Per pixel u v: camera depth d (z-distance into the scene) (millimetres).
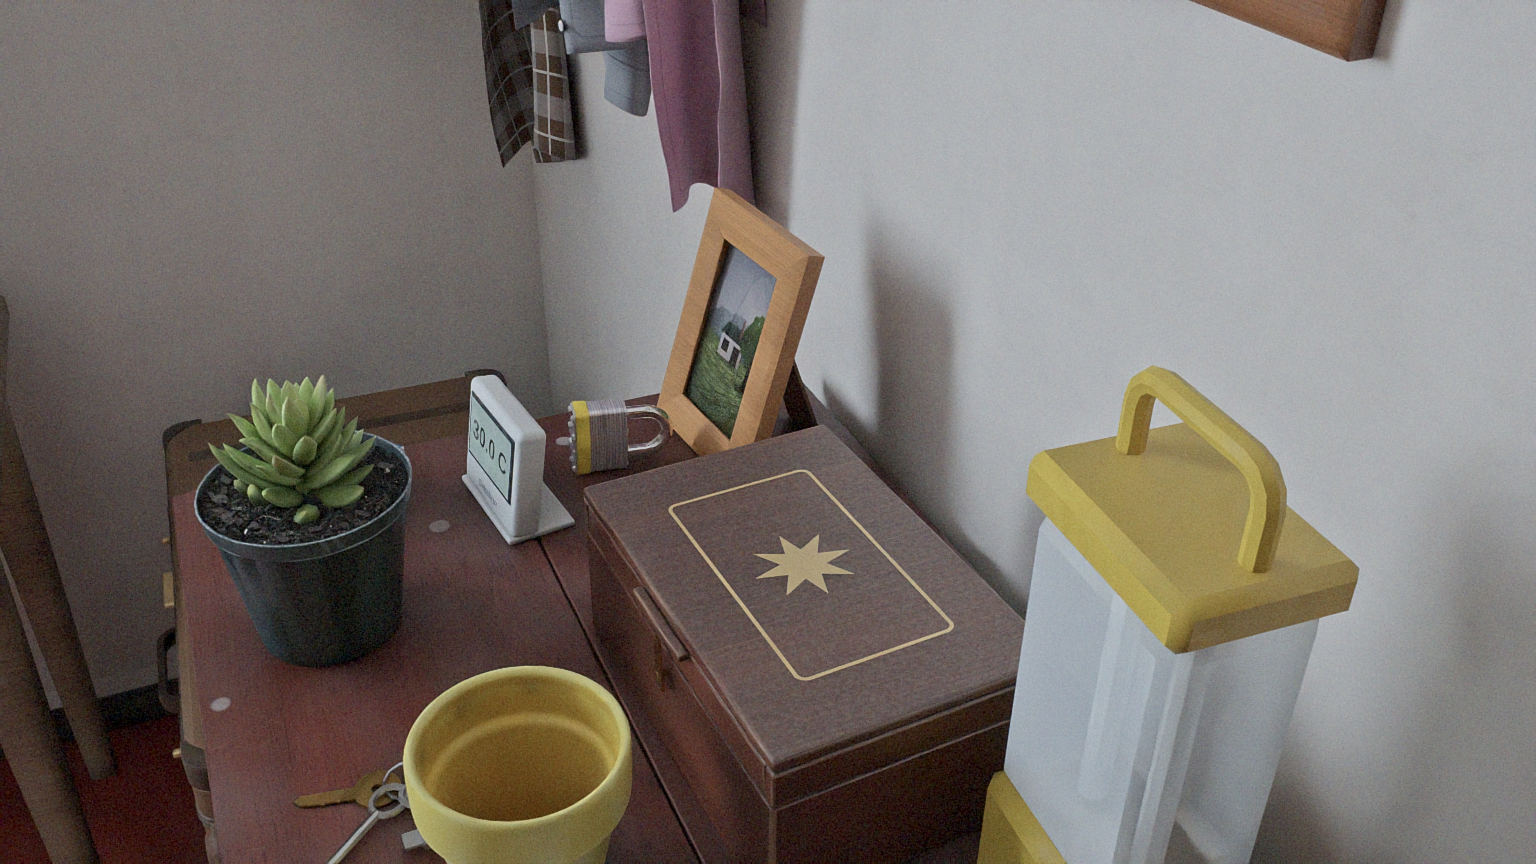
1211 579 478
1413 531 579
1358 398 592
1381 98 548
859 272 1019
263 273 1819
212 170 1726
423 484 967
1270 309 630
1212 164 646
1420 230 544
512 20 1654
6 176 1632
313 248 1830
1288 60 589
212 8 1634
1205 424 491
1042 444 835
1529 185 495
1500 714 557
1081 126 733
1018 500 875
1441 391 551
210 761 742
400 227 1865
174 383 1843
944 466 959
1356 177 568
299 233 1812
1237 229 639
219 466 801
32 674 1481
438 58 1773
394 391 1774
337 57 1721
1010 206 812
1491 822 573
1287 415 635
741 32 1129
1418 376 560
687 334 1005
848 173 1001
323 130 1758
